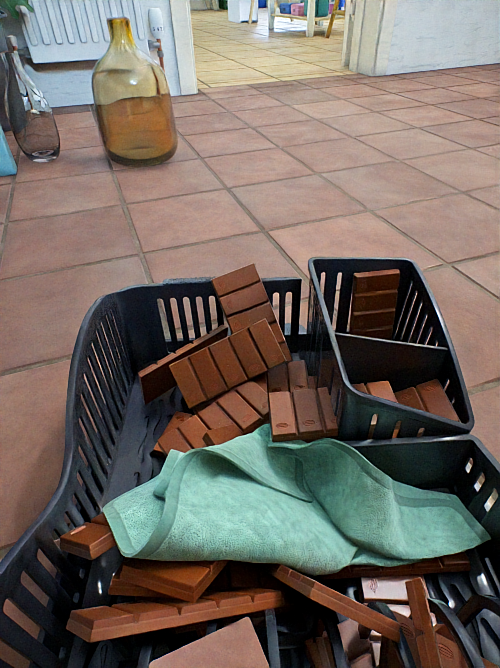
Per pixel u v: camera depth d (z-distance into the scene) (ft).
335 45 9.543
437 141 3.876
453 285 2.070
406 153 3.636
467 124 4.288
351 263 1.443
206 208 2.842
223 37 11.485
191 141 4.052
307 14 10.779
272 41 10.443
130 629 0.656
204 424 1.293
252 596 0.792
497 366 1.636
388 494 0.991
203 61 8.095
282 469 1.206
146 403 1.449
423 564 1.004
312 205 2.843
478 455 1.045
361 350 1.189
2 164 3.339
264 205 2.860
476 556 1.073
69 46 4.786
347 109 4.903
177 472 0.906
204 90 5.939
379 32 6.144
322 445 1.106
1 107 4.298
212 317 1.913
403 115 4.631
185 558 0.791
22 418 1.488
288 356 1.412
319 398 1.202
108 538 0.830
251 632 0.649
